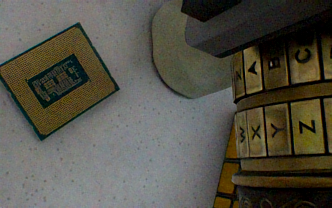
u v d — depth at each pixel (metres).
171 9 0.219
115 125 0.212
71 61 0.199
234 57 0.089
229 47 0.076
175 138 0.227
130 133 0.215
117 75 0.214
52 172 0.196
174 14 0.216
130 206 0.212
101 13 0.213
